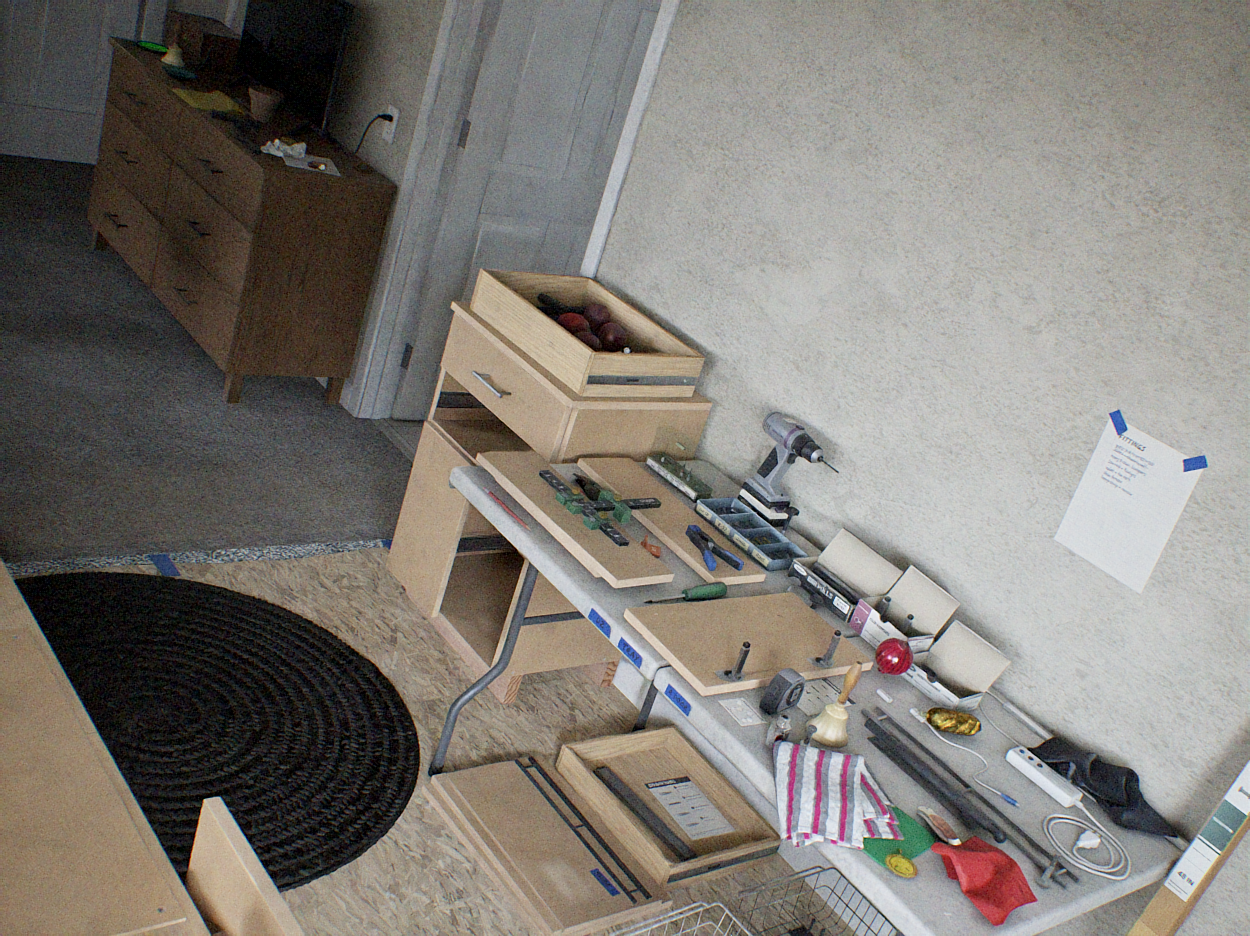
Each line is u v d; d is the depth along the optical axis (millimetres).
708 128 3477
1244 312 2485
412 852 2978
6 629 1822
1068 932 2814
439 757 3199
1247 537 2500
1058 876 2320
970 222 2910
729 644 2645
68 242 5404
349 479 4407
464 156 4500
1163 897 2486
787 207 3291
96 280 5162
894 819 2308
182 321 4765
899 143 3037
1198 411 2557
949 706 2723
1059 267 2758
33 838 1521
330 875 2839
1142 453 2643
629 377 3277
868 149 3102
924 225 2998
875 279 3105
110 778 1648
